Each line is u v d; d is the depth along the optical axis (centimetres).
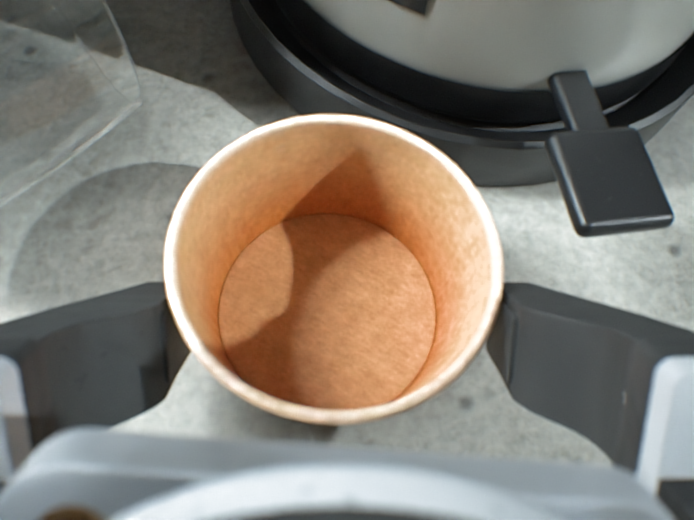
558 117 17.5
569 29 14.4
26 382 6.6
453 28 14.7
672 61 18.4
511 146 16.7
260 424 15.1
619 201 14.0
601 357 10.5
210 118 19.0
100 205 17.3
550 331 11.2
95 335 10.6
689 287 17.9
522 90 16.3
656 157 19.9
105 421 11.1
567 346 11.0
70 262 16.5
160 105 19.0
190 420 15.0
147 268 16.6
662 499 6.4
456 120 17.9
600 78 16.3
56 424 10.0
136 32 20.2
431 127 16.8
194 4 21.0
